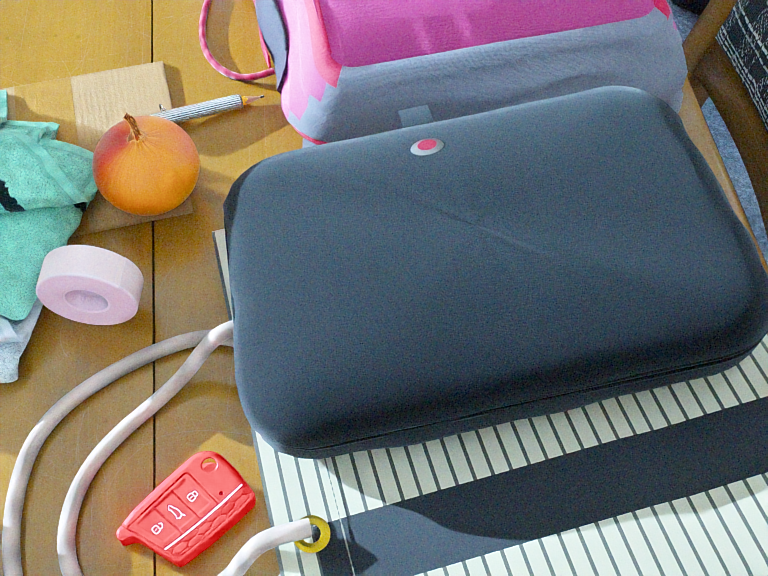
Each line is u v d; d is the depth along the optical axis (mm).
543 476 531
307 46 718
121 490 599
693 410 546
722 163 757
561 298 531
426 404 511
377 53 710
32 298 638
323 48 706
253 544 514
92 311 646
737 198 739
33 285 640
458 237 567
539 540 507
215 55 809
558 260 546
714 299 522
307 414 513
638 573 490
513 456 541
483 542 511
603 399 537
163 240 704
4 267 634
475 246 561
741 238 551
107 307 640
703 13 1109
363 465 550
